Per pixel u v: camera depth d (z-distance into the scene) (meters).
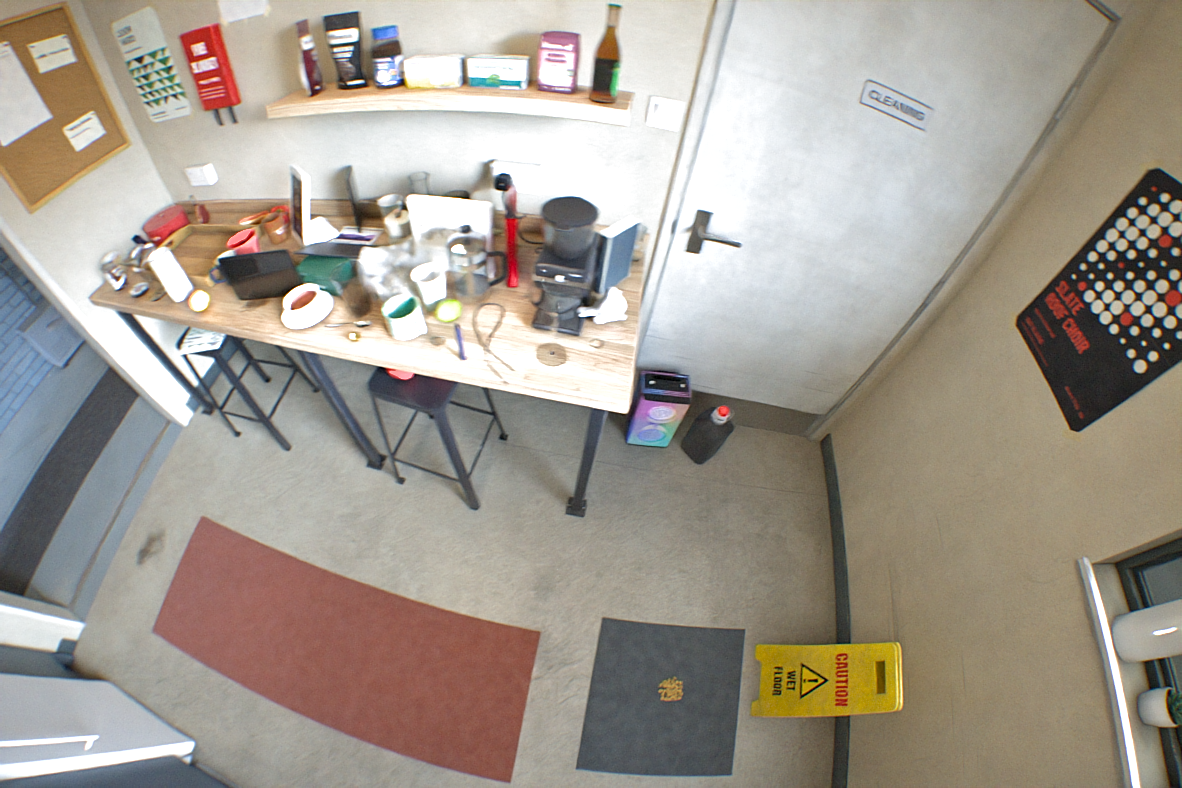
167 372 1.496
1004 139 0.707
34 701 0.471
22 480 1.212
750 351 1.596
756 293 1.368
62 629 0.848
